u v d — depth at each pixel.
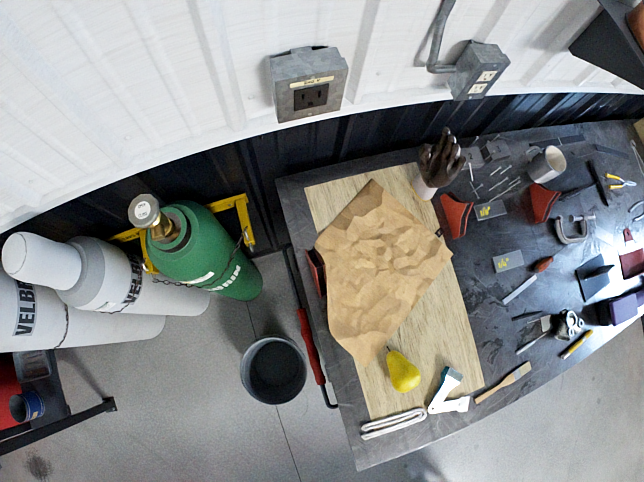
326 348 0.707
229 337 1.561
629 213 0.839
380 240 0.751
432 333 0.724
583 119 0.958
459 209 0.705
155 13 0.285
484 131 0.856
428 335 0.723
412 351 0.715
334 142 0.753
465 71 0.495
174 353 1.527
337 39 0.425
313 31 0.397
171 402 1.484
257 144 0.661
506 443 1.547
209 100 0.477
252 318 1.585
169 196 0.741
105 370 1.480
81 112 0.367
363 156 0.871
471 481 1.500
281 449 1.484
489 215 0.784
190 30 0.330
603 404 1.615
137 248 0.984
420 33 0.443
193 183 0.730
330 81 0.427
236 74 0.439
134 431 1.438
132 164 0.536
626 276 0.793
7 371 1.214
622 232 0.822
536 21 0.428
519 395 0.714
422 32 0.441
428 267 0.748
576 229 0.805
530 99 0.740
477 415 0.700
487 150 0.795
